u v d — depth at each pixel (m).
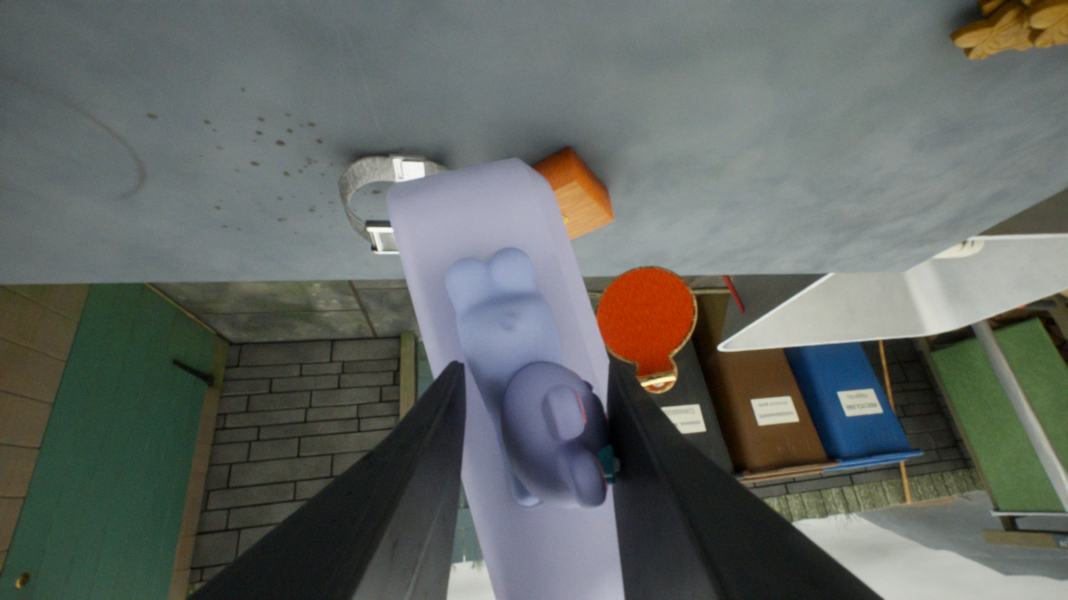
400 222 0.110
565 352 0.111
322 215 0.295
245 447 2.241
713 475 0.059
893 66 0.236
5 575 1.162
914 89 0.253
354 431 2.373
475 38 0.195
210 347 2.195
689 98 0.240
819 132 0.278
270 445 2.265
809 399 2.456
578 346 0.112
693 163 0.291
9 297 1.196
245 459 2.220
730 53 0.217
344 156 0.249
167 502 1.829
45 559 1.277
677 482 0.057
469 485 0.103
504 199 0.115
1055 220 0.845
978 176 0.346
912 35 0.220
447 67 0.206
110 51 0.181
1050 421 2.117
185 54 0.186
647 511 0.065
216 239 0.306
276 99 0.211
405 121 0.232
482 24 0.189
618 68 0.217
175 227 0.289
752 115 0.257
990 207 0.396
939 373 2.591
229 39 0.183
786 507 2.686
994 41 0.212
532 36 0.197
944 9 0.209
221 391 2.317
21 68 0.183
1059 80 0.260
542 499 0.083
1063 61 0.247
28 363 1.245
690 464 0.061
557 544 0.103
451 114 0.231
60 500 1.332
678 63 0.219
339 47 0.191
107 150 0.226
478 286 0.096
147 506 1.709
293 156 0.245
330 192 0.275
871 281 1.400
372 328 2.451
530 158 0.268
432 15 0.183
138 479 1.665
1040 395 2.150
